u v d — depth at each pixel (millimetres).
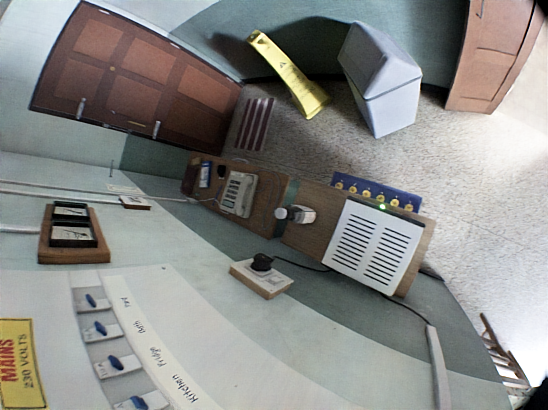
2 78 499
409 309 461
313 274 659
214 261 564
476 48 357
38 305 121
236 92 2239
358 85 847
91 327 144
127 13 1029
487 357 158
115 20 994
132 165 1622
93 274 225
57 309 135
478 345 225
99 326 136
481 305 646
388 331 365
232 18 1101
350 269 573
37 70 718
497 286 586
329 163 1577
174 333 191
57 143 1057
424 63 817
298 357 270
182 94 1758
